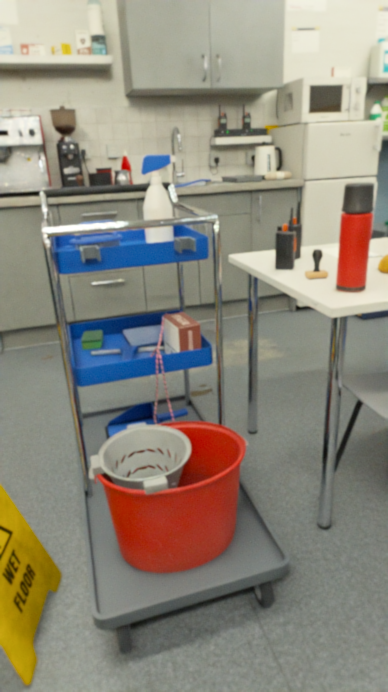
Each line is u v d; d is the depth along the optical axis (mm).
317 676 1027
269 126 3406
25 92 2897
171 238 1459
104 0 2848
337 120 3071
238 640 1110
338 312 1085
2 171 2715
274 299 3342
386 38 3279
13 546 1124
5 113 2636
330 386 1236
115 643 1117
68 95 2969
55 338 2978
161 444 1199
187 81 2847
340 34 3322
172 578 1109
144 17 2665
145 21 2673
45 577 1218
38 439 1954
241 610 1182
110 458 1136
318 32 3272
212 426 1250
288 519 1465
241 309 3293
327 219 3135
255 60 2918
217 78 2888
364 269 1163
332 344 1193
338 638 1104
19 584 1102
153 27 2695
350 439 1852
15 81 2862
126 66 2855
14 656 1010
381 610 1165
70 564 1341
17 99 2898
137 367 1309
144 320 1675
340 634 1113
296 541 1382
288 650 1083
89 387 2381
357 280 1167
